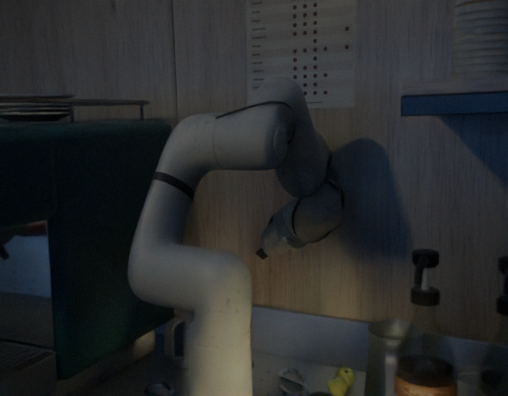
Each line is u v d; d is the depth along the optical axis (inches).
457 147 38.38
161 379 42.29
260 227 45.63
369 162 41.06
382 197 40.98
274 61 43.15
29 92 54.57
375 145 40.72
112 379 42.62
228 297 27.69
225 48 44.96
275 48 42.98
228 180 46.38
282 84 32.80
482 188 38.04
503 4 30.49
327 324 43.47
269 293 46.05
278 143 30.74
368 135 40.85
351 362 43.02
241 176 45.80
